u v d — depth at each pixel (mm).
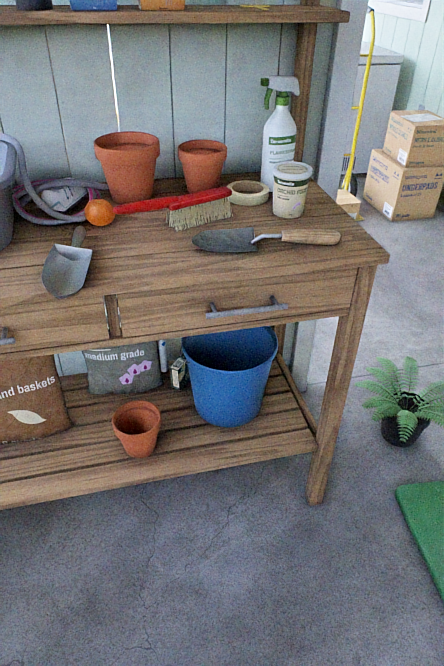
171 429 1450
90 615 1301
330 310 1092
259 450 1389
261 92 1277
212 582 1374
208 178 1205
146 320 992
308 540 1477
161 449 1386
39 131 1210
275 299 1015
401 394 1742
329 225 1119
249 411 1428
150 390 1571
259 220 1135
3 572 1387
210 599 1338
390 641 1264
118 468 1333
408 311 2434
